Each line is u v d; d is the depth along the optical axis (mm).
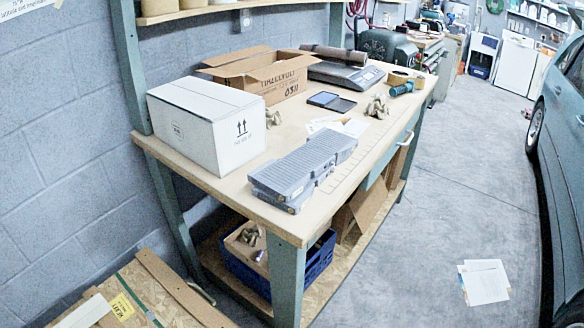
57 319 645
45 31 492
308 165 595
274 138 763
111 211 863
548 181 1485
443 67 3107
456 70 4008
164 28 801
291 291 675
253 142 659
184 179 1114
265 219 523
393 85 1123
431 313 1126
